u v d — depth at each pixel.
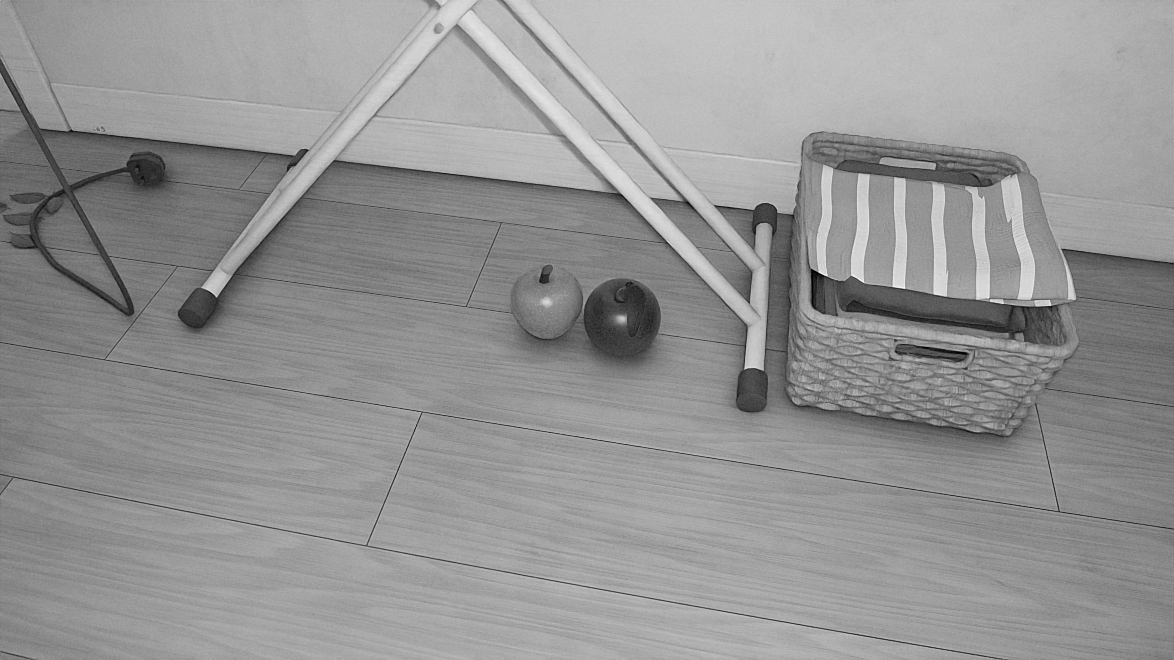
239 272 1.226
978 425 1.012
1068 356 0.905
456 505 0.953
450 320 1.158
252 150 1.441
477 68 1.254
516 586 0.884
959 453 1.004
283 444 1.011
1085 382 1.082
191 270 1.229
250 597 0.873
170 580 0.886
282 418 1.039
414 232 1.290
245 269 1.230
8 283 1.209
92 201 1.345
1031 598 0.874
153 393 1.066
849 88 1.163
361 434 1.022
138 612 0.860
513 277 1.219
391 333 1.141
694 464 0.993
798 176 1.269
